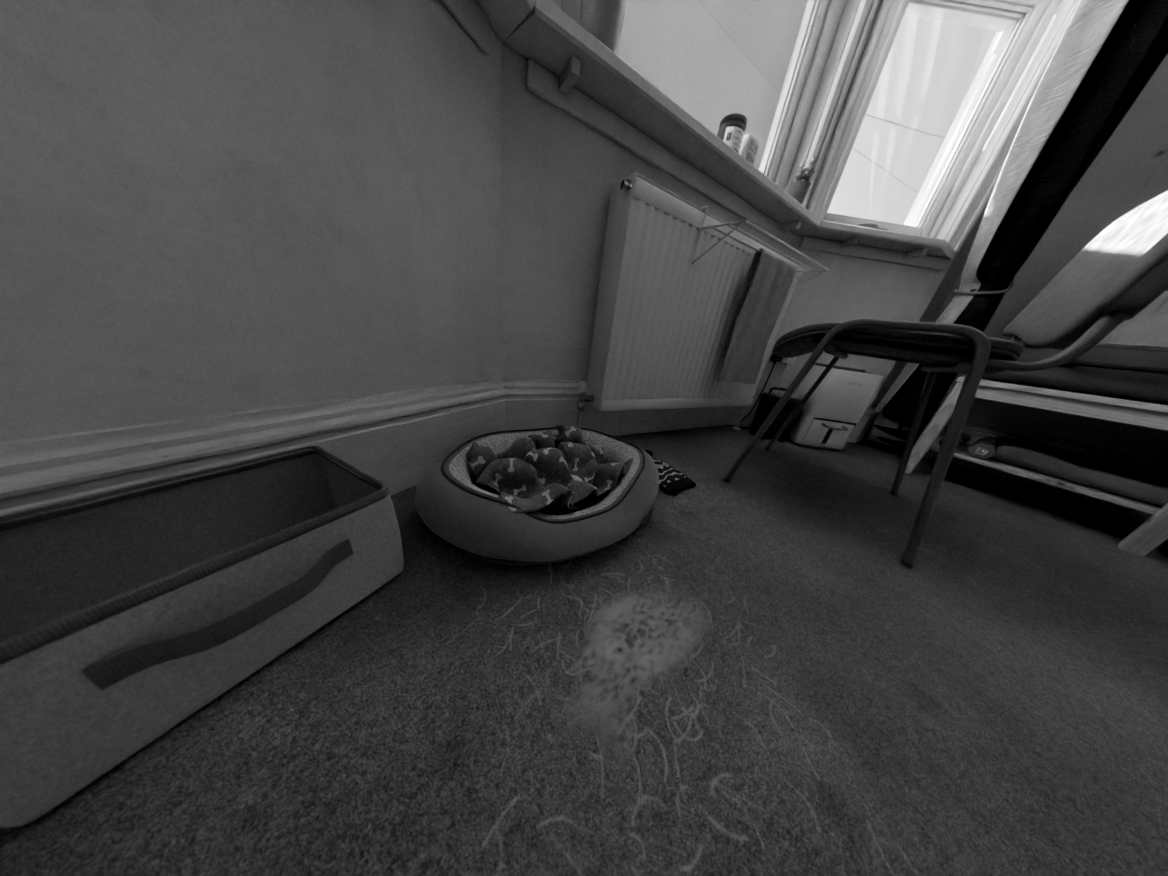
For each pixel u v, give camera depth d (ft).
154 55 0.864
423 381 1.949
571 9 1.900
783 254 2.797
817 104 3.269
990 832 0.852
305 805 0.728
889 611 1.585
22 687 0.582
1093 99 2.501
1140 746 1.127
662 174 2.603
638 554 1.724
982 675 1.311
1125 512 3.322
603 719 0.972
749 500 2.540
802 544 2.046
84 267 0.864
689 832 0.774
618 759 0.886
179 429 1.098
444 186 1.703
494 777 0.816
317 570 0.963
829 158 3.475
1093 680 1.367
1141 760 1.083
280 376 1.315
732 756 0.930
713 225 2.408
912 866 0.773
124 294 0.931
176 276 1.005
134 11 0.822
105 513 0.948
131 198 0.896
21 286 0.797
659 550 1.782
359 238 1.422
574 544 1.465
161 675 0.748
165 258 0.977
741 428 4.828
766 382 4.553
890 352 1.932
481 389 2.396
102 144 0.836
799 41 3.229
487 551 1.353
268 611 0.850
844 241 3.780
